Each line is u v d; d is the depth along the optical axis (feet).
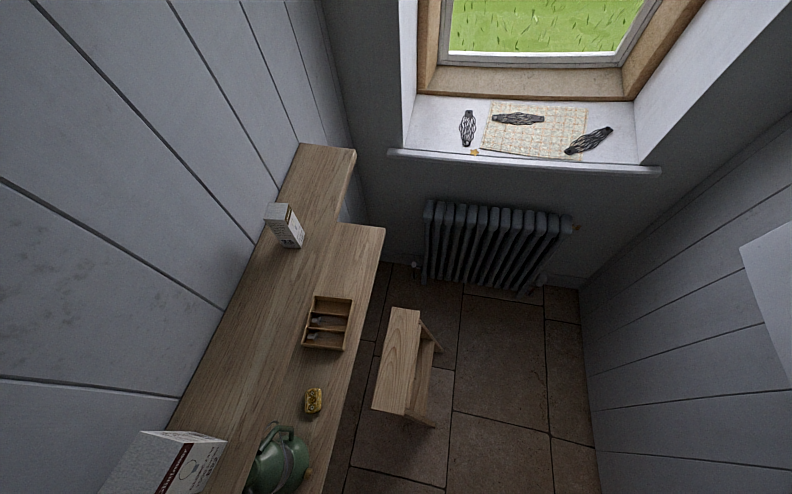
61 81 1.296
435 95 4.706
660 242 4.526
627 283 5.063
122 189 1.507
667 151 3.806
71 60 1.320
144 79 1.558
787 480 2.957
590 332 5.921
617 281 5.322
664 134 3.661
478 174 4.471
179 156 1.753
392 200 5.282
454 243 5.212
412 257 6.714
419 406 5.082
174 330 1.880
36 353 1.335
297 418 2.993
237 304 2.261
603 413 5.288
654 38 3.954
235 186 2.178
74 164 1.344
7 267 1.223
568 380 5.898
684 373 3.886
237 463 1.854
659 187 4.233
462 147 4.256
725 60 3.145
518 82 4.527
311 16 2.940
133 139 1.530
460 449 5.487
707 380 3.617
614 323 5.245
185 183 1.802
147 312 1.704
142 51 1.546
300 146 2.909
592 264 5.885
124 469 1.542
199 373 2.071
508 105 4.522
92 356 1.509
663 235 4.496
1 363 1.260
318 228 2.517
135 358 1.694
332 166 2.795
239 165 2.193
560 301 6.538
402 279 6.885
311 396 3.002
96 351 1.519
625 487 4.702
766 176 3.400
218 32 1.938
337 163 2.808
